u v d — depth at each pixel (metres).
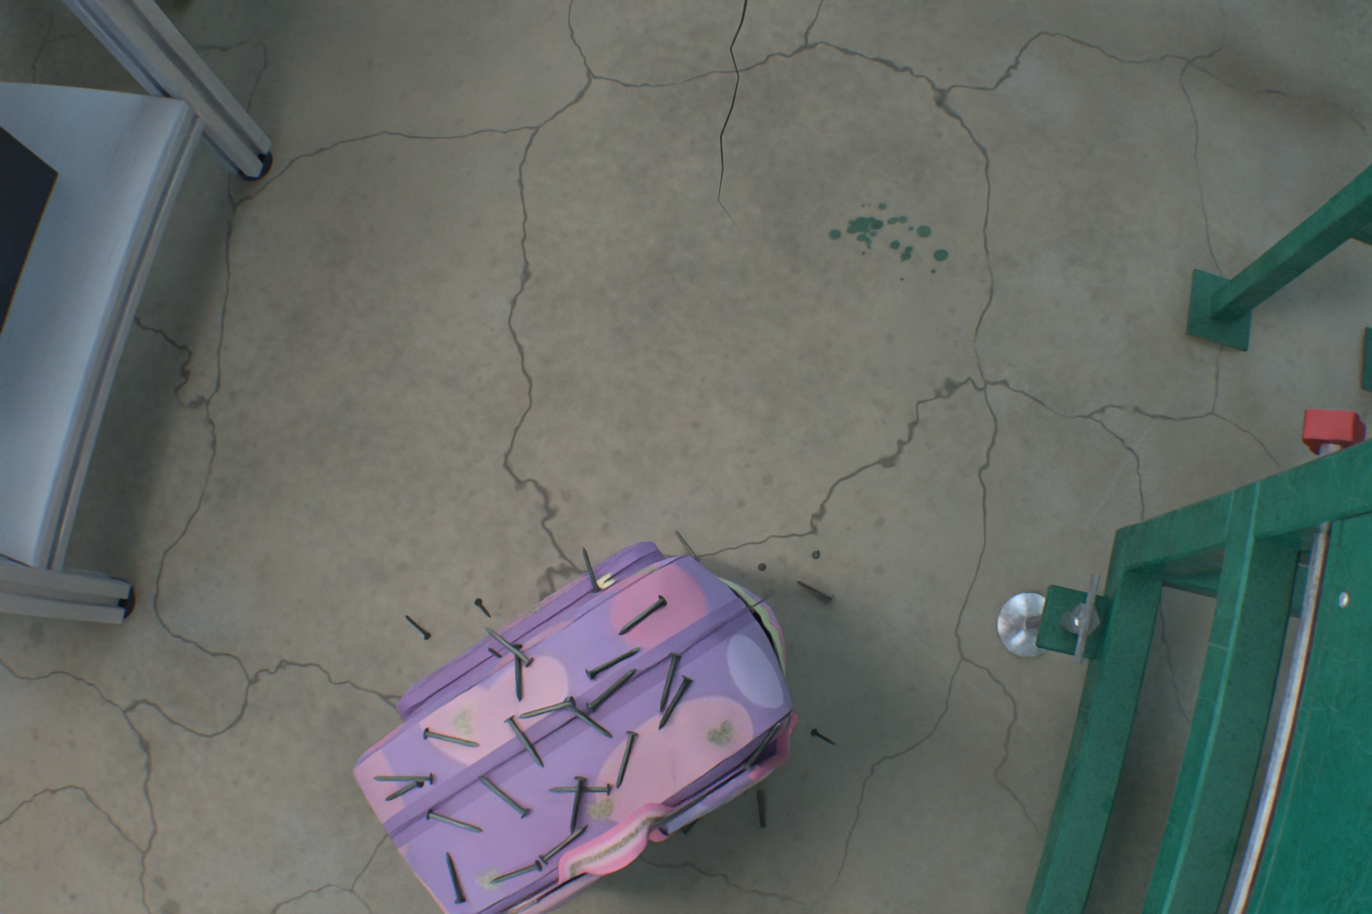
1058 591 1.026
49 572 0.995
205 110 1.083
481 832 0.741
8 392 0.989
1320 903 0.494
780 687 0.826
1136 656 0.994
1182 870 0.695
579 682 0.754
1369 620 0.540
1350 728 0.528
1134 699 0.988
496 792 0.737
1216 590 1.004
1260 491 0.732
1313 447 0.682
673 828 0.775
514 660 0.764
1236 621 0.724
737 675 0.788
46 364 0.993
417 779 0.743
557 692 0.753
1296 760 0.579
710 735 0.760
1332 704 0.558
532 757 0.743
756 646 0.833
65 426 0.982
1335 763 0.533
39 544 0.968
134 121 1.033
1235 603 0.730
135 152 1.027
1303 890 0.519
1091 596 0.966
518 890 0.745
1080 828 0.970
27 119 1.041
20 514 0.968
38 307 1.003
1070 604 1.024
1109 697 0.989
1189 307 1.218
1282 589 0.725
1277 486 0.705
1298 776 0.573
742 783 0.779
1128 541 1.013
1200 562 0.869
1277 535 0.697
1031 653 1.159
